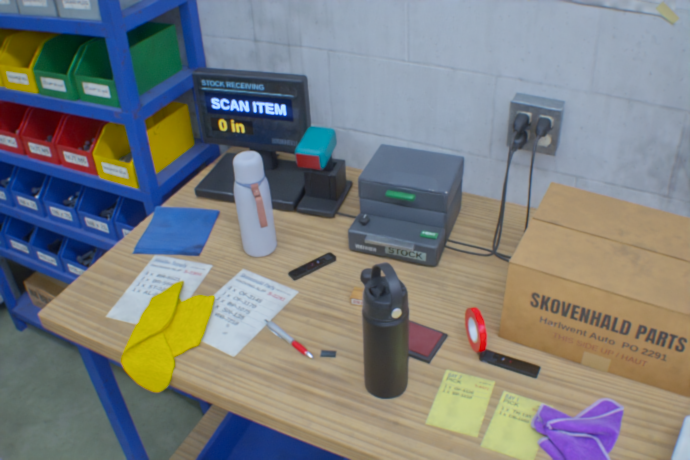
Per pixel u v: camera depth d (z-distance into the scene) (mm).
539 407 1048
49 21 1462
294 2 1500
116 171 1654
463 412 1051
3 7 1535
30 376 2332
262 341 1206
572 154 1395
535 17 1269
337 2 1451
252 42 1616
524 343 1158
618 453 962
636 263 1058
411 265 1361
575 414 1032
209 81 1501
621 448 969
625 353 1055
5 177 2113
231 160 1681
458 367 1132
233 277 1356
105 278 1369
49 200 1934
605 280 1029
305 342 1199
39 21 1478
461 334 1196
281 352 1182
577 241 1113
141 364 1168
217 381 1131
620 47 1221
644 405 1032
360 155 1658
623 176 1365
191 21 1615
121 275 1376
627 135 1312
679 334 982
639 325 1012
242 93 1492
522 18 1283
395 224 1379
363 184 1379
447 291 1292
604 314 1037
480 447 995
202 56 1690
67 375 2336
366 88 1543
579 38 1251
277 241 1448
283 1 1511
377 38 1457
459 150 1521
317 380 1125
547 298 1079
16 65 1709
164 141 1702
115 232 1828
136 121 1524
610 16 1198
